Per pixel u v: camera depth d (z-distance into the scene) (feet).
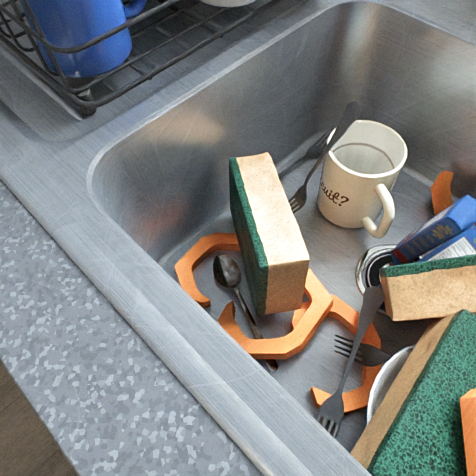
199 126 1.367
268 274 1.217
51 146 1.155
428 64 1.509
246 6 1.523
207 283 1.557
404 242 1.493
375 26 1.567
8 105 1.280
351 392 1.297
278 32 1.410
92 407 0.799
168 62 1.232
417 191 1.760
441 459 0.896
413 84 1.592
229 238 1.604
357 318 1.423
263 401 0.790
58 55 1.157
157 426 0.778
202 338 0.857
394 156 1.538
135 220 1.387
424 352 1.101
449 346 1.024
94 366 0.840
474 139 1.540
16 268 0.963
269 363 1.388
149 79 1.223
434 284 1.162
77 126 1.224
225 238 1.604
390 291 1.187
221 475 0.734
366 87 1.744
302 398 1.335
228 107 1.415
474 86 1.438
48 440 3.539
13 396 3.736
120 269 0.946
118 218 1.276
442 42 1.433
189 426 0.777
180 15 1.515
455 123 1.558
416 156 1.758
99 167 1.146
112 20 1.141
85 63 1.173
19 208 1.054
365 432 1.012
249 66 1.375
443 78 1.498
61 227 1.004
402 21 1.491
